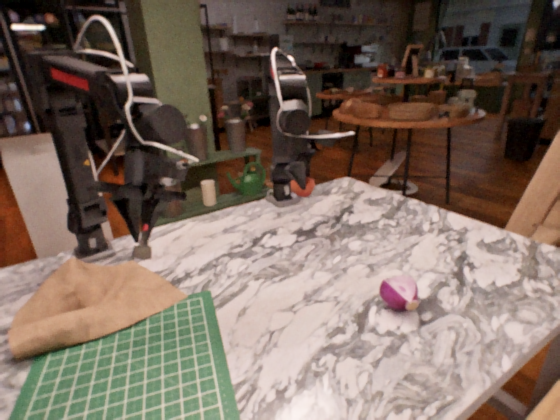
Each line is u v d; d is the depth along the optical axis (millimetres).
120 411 489
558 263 798
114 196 567
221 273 800
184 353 581
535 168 3755
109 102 559
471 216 2710
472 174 3641
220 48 6065
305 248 893
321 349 582
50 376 548
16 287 776
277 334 617
